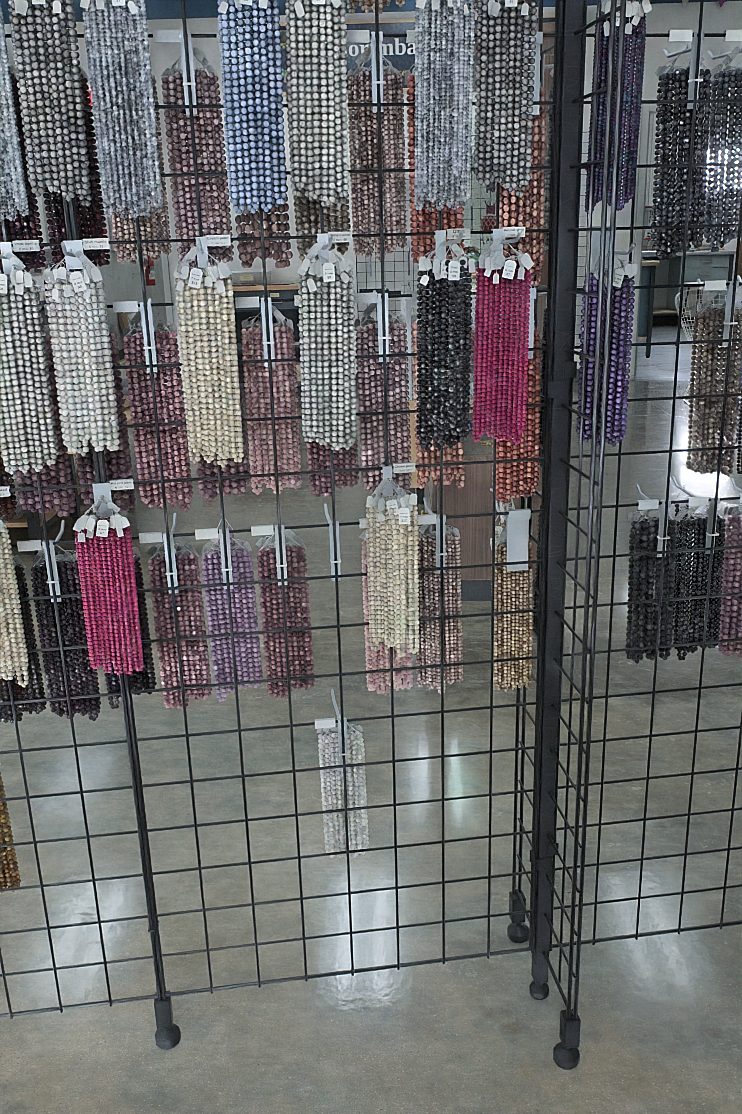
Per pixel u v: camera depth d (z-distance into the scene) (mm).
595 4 7245
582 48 1194
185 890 1929
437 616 1421
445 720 2569
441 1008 1620
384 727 2542
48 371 1205
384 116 1205
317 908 1868
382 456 1339
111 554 1264
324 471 1315
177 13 7299
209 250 1223
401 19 7273
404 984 1673
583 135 7527
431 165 1178
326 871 1975
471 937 1780
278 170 1166
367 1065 1513
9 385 1187
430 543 1394
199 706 2682
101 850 2063
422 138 1172
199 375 1218
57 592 1317
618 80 1072
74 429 1211
